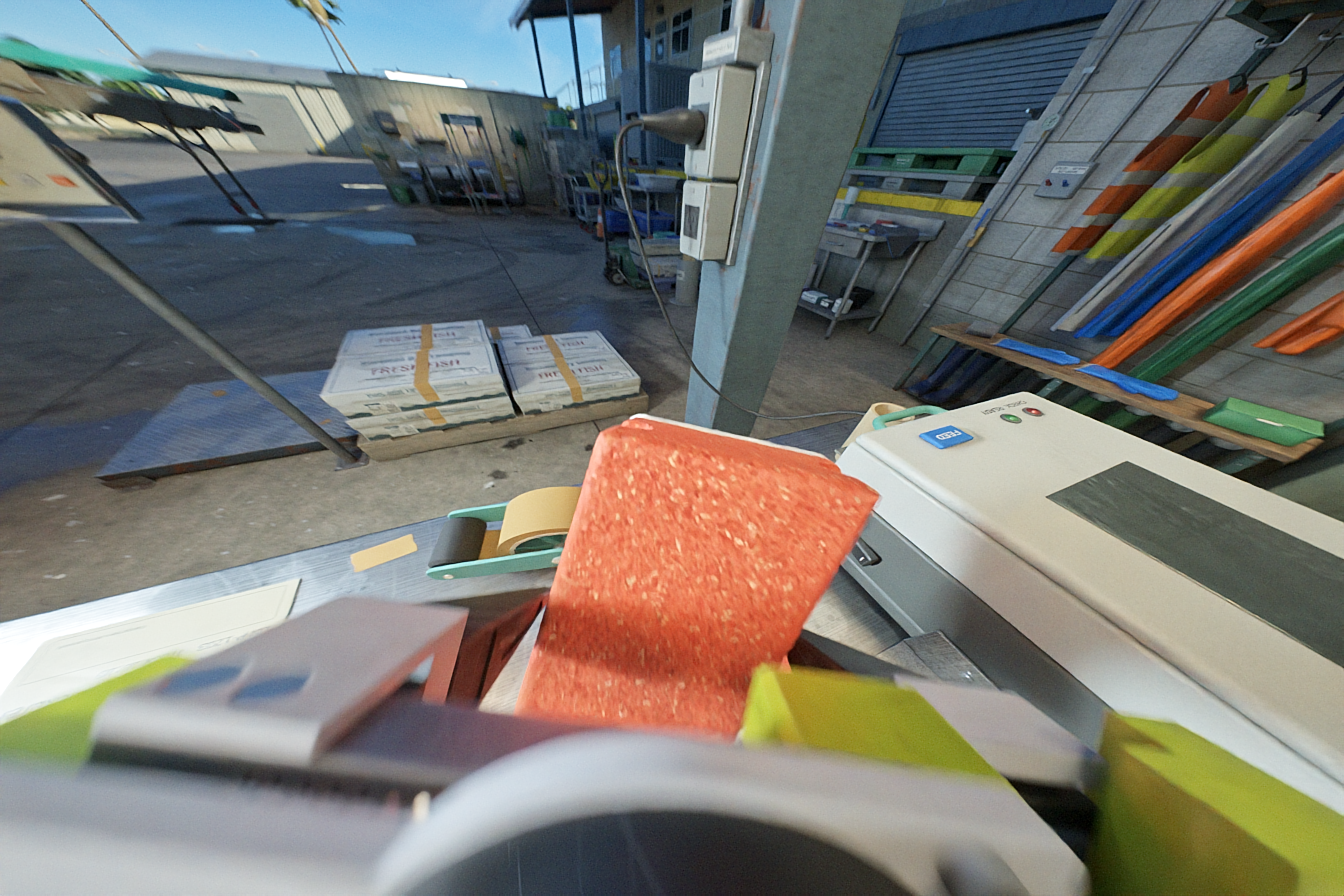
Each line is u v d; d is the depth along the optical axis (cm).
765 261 56.1
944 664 25.6
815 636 10.9
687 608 9.3
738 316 62.9
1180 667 14.9
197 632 26.5
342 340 239.0
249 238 458.2
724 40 38.3
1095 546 18.8
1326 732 12.7
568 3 938.0
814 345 273.9
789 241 54.9
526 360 176.1
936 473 22.8
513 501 29.1
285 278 337.2
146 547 114.0
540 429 169.9
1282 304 142.6
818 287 340.4
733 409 85.1
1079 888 5.1
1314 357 140.6
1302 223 119.2
